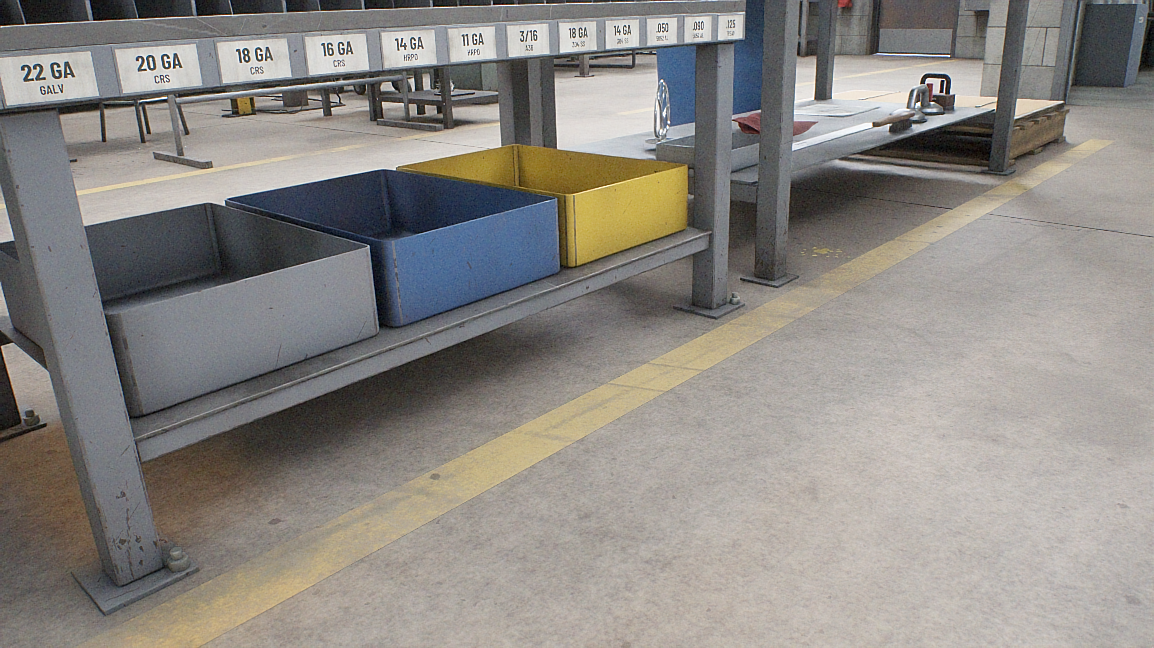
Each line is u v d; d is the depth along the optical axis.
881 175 2.805
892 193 2.541
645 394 1.277
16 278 1.070
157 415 0.893
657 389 1.292
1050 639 0.761
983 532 0.920
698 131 1.510
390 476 1.073
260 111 5.262
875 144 2.141
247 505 1.016
